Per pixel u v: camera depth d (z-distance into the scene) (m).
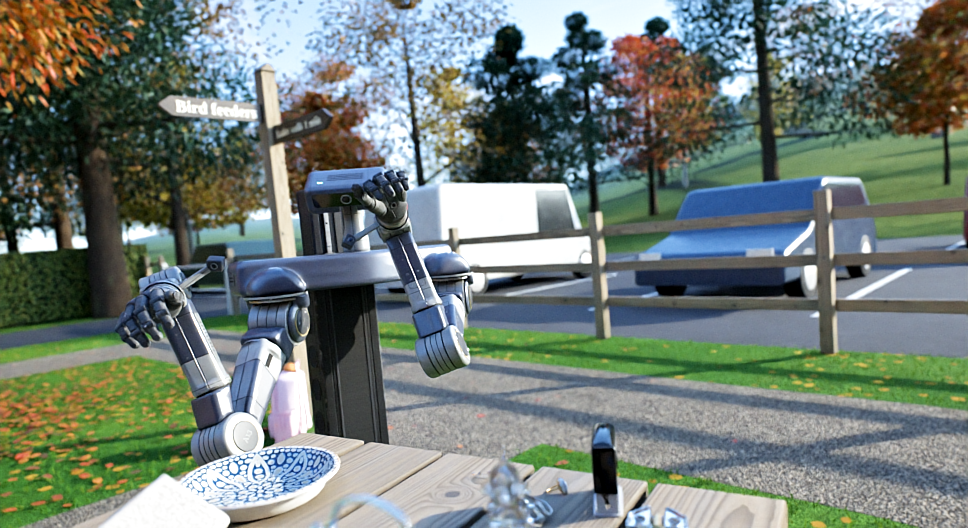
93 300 12.001
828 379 3.644
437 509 0.697
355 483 0.792
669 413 3.251
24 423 4.174
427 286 1.259
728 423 3.021
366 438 1.570
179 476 2.908
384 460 0.866
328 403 1.514
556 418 3.313
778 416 3.061
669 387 3.754
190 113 3.314
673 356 4.600
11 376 6.122
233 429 1.044
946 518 1.981
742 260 4.688
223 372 1.093
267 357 1.185
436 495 0.734
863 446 2.585
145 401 4.456
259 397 1.132
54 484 2.936
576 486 0.726
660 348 4.924
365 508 0.715
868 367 3.834
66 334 9.650
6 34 4.268
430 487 0.759
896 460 2.421
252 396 1.120
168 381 5.233
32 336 9.764
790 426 2.904
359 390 1.557
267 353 1.189
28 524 2.507
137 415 4.146
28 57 5.067
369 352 1.570
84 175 11.873
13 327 11.612
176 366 5.940
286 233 3.669
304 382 3.455
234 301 10.496
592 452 0.641
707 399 3.446
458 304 1.412
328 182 1.356
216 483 0.806
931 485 2.200
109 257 12.015
